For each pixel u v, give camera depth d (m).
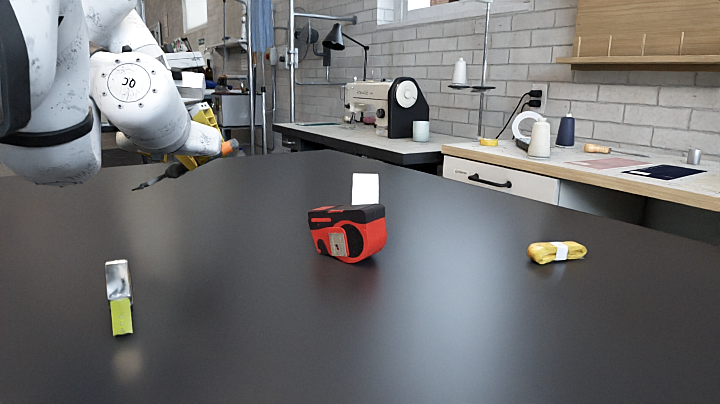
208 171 1.332
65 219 0.856
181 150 0.601
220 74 5.537
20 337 0.461
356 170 1.391
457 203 1.034
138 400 0.377
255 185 1.168
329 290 0.592
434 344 0.473
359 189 0.729
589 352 0.461
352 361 0.442
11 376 0.399
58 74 0.319
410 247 0.752
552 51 1.778
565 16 1.712
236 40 4.240
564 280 0.634
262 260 0.685
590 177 1.109
